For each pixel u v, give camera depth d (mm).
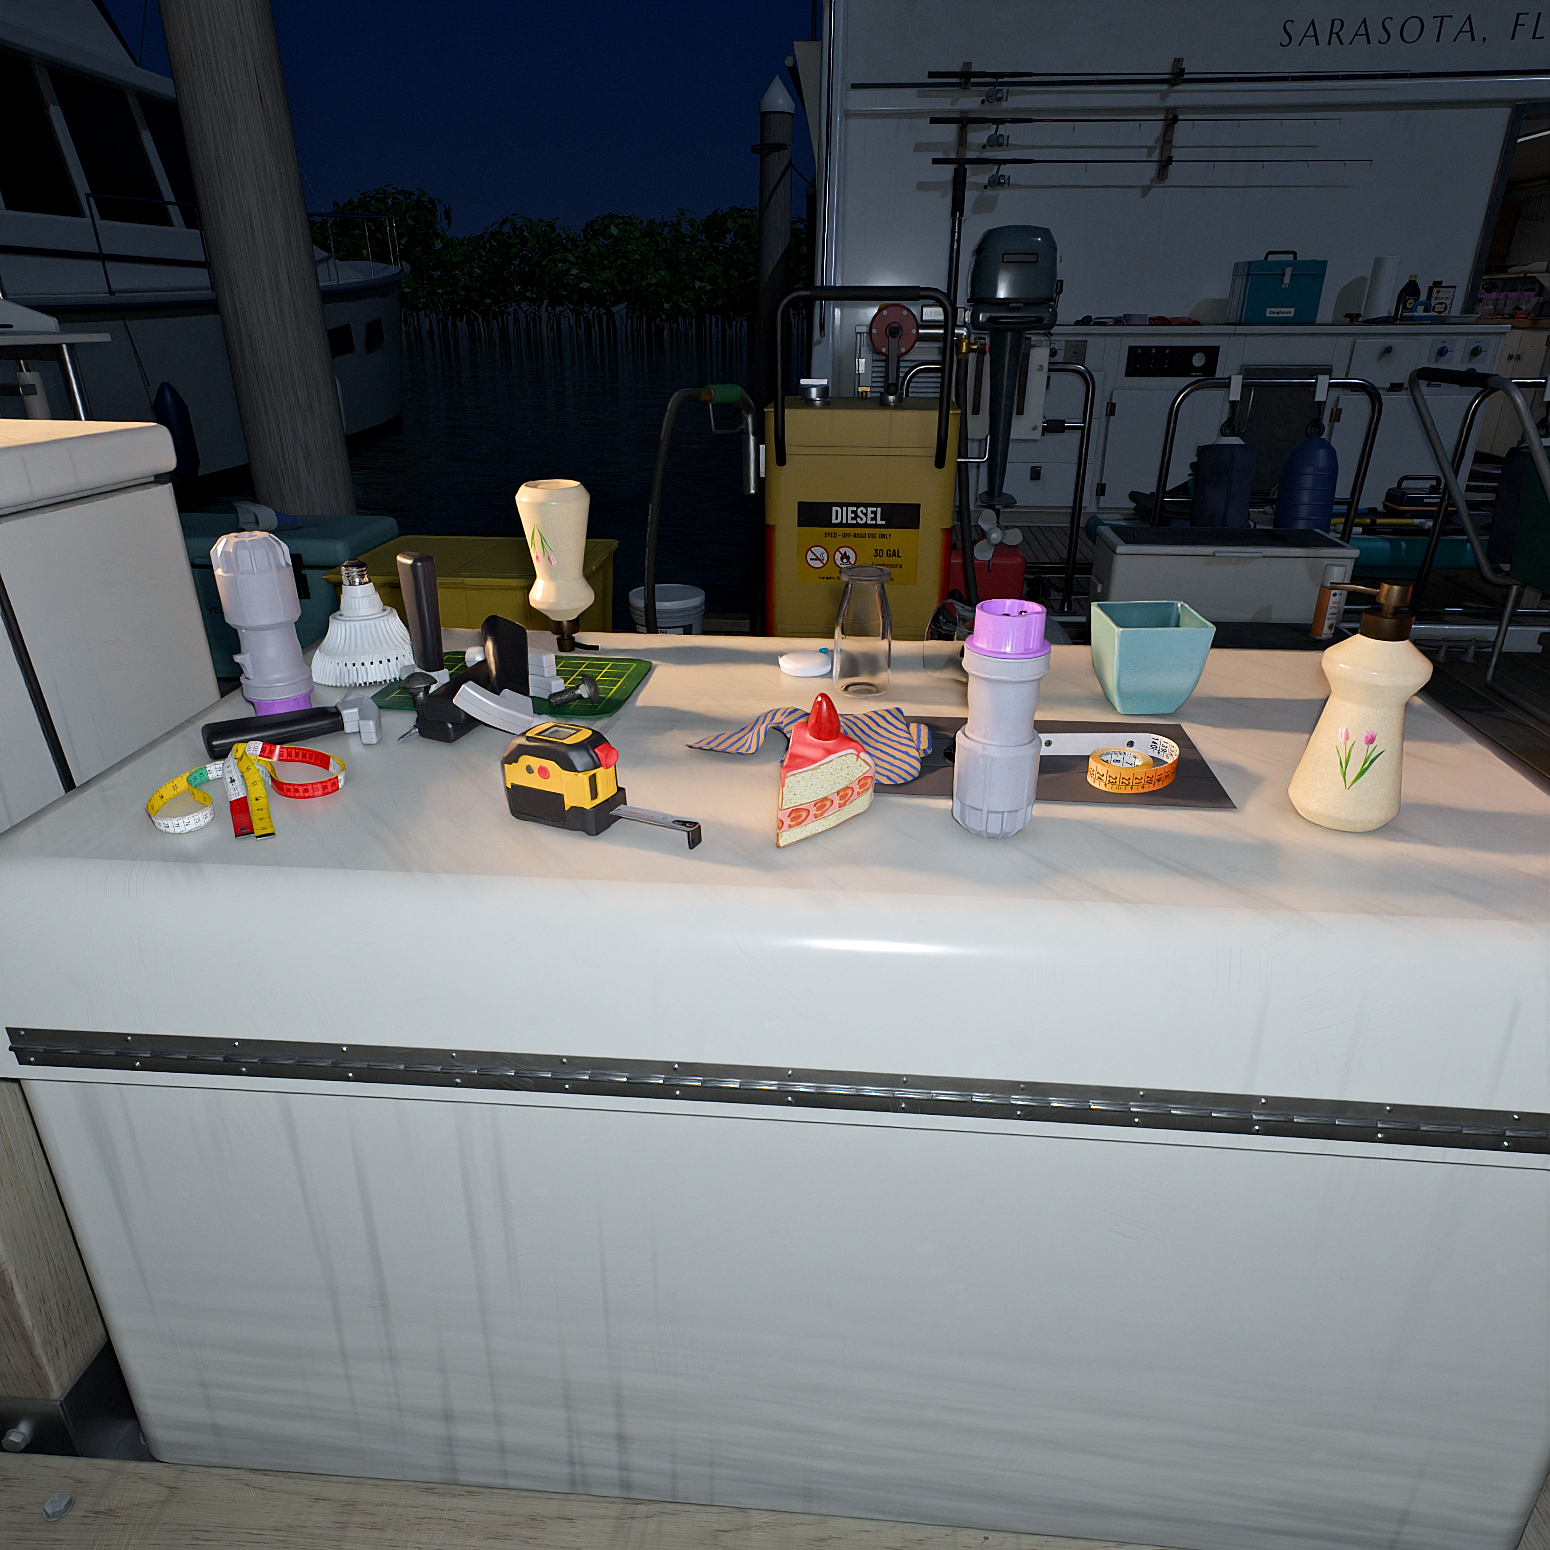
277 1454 936
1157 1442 842
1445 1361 783
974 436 3488
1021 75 4838
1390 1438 819
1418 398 2772
